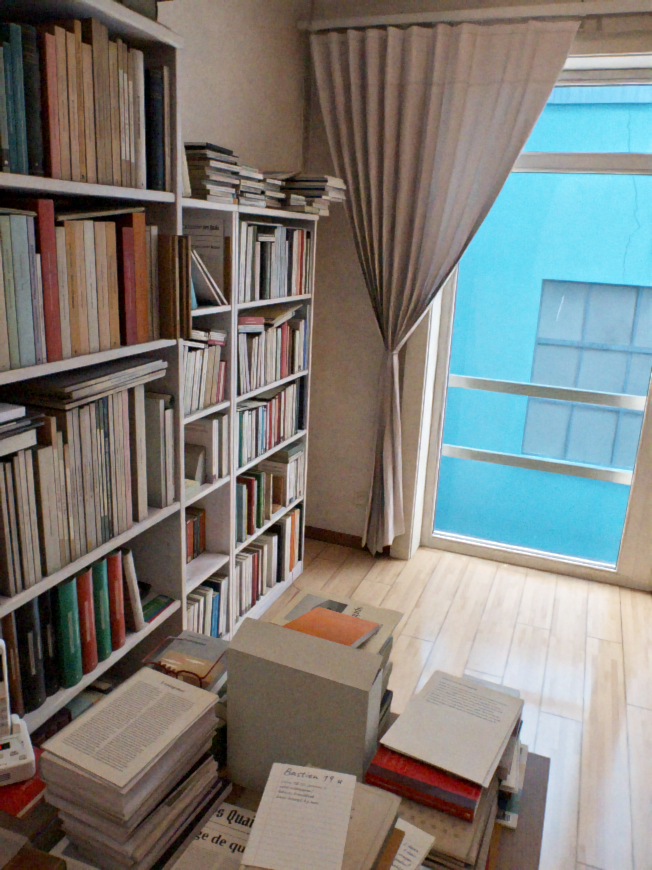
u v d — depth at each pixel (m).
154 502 1.495
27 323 1.052
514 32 2.761
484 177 2.911
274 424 2.873
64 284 1.113
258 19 2.701
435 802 0.945
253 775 1.122
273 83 2.897
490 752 1.029
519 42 2.757
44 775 0.898
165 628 1.650
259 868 0.687
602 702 2.522
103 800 0.856
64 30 1.032
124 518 1.362
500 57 2.772
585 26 2.735
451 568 3.538
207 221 2.299
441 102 2.932
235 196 2.294
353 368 3.482
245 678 1.078
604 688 2.605
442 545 3.743
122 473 1.335
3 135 0.956
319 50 3.028
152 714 0.970
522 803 1.128
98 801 0.861
